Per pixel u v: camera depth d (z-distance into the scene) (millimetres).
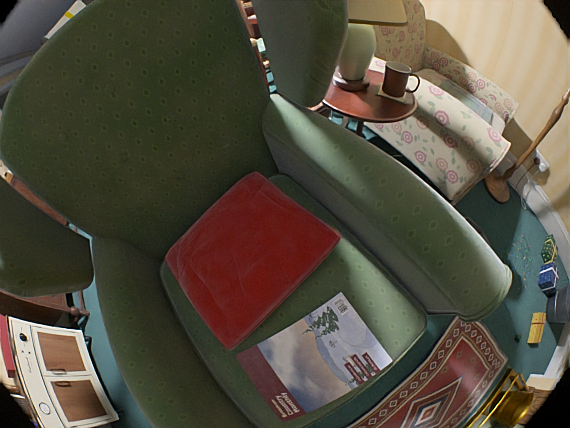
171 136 391
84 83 200
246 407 283
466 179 533
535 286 401
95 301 889
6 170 493
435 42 721
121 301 307
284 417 252
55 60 122
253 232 384
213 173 519
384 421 399
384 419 406
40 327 359
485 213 742
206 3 244
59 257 239
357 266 410
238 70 388
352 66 445
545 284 325
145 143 360
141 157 371
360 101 488
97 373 604
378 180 322
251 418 265
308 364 314
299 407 263
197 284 354
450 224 247
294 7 218
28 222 181
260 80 442
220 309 325
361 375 280
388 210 312
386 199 312
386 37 617
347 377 284
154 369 237
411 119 648
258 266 349
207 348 368
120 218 407
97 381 488
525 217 621
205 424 190
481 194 797
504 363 288
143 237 482
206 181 520
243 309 323
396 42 656
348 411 478
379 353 296
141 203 429
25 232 161
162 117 353
